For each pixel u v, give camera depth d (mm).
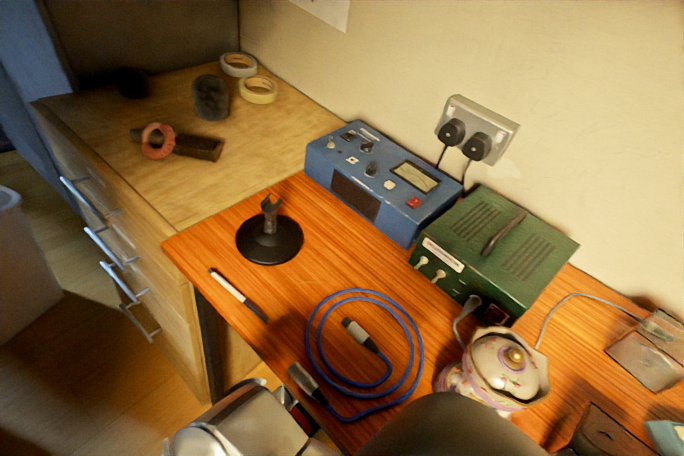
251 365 1424
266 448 318
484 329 503
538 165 799
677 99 632
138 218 799
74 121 895
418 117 933
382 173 807
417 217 732
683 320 770
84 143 859
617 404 640
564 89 714
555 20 681
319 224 798
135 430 1310
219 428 320
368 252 767
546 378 476
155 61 1080
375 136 896
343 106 1081
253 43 1221
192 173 843
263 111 1047
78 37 934
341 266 733
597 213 771
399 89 935
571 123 730
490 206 765
